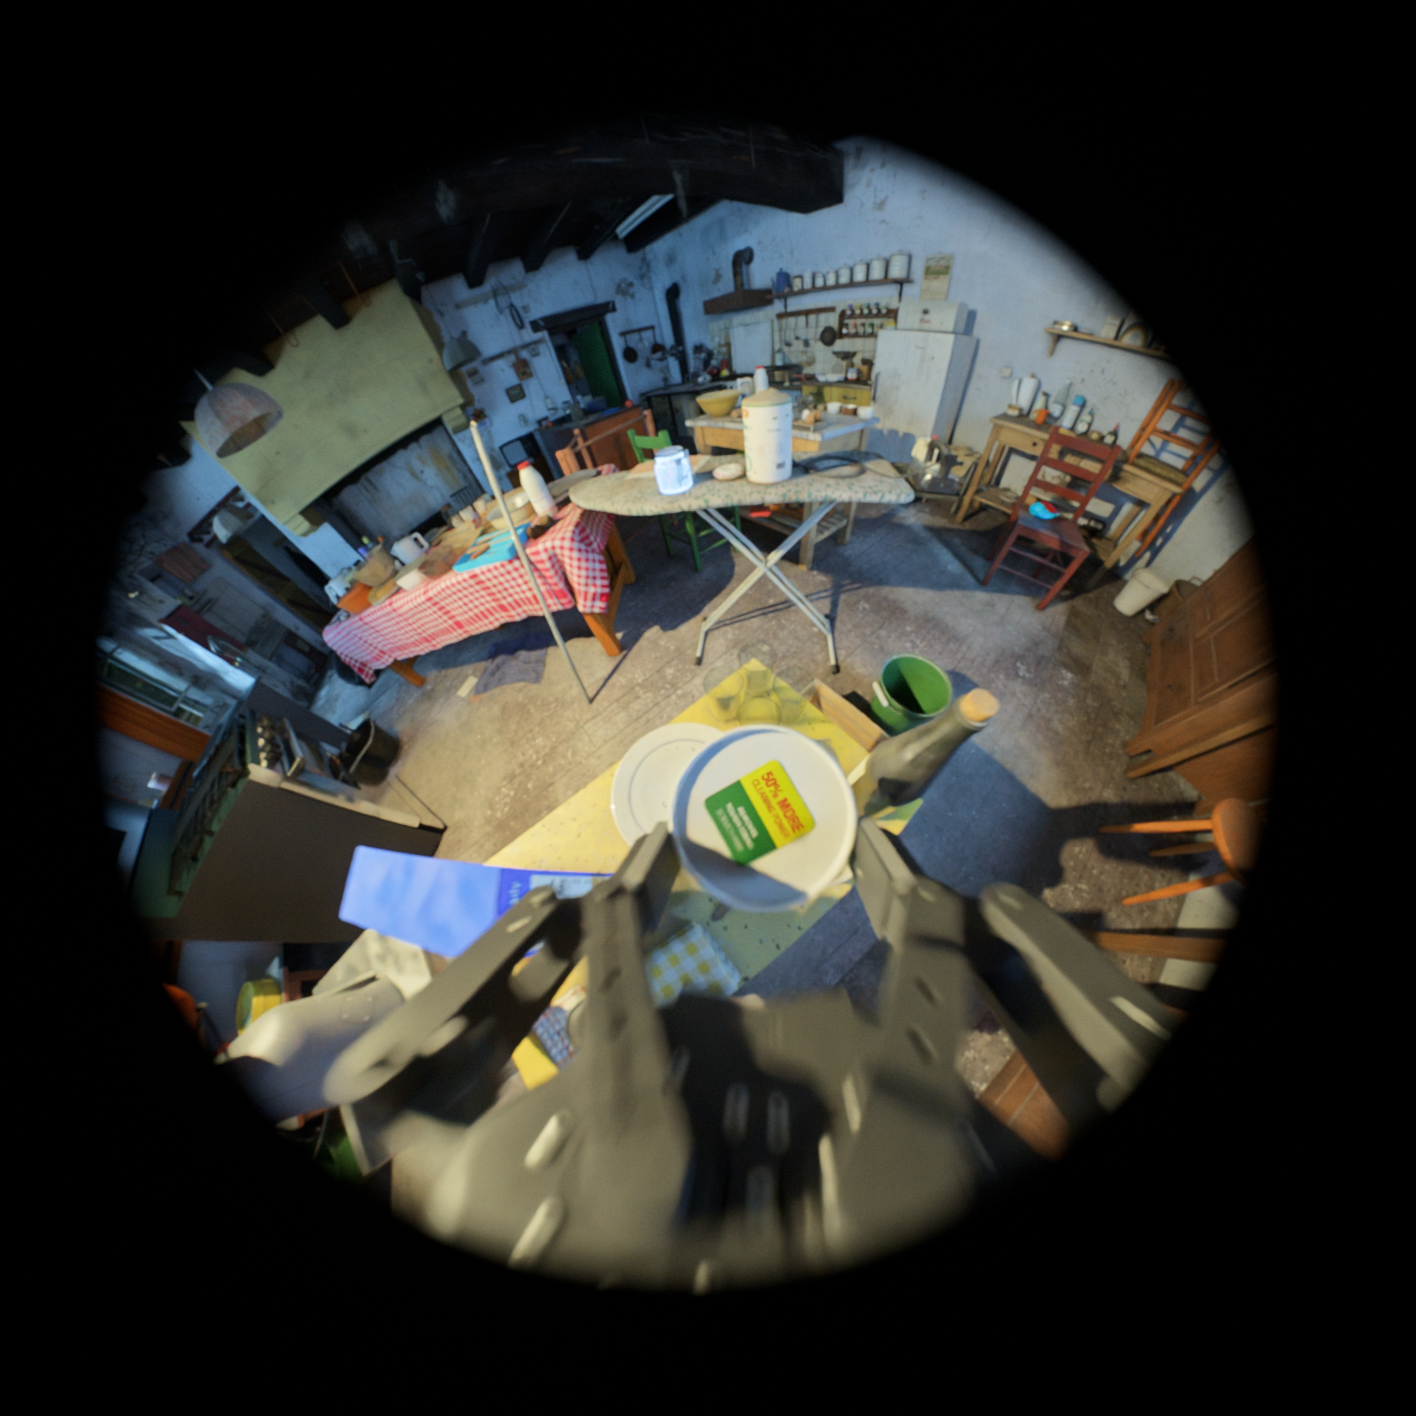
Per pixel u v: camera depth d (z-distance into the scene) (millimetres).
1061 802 817
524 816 1277
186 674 1295
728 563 1958
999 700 1100
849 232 1088
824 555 1838
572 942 66
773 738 105
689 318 2590
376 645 1470
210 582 1632
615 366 3140
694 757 107
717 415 1504
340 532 2480
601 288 2277
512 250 1523
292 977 631
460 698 1800
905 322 1189
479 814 1321
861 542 1857
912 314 1124
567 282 2072
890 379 1477
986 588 1450
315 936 699
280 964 824
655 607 1850
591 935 57
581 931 66
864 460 765
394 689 2079
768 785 101
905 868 65
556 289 2080
